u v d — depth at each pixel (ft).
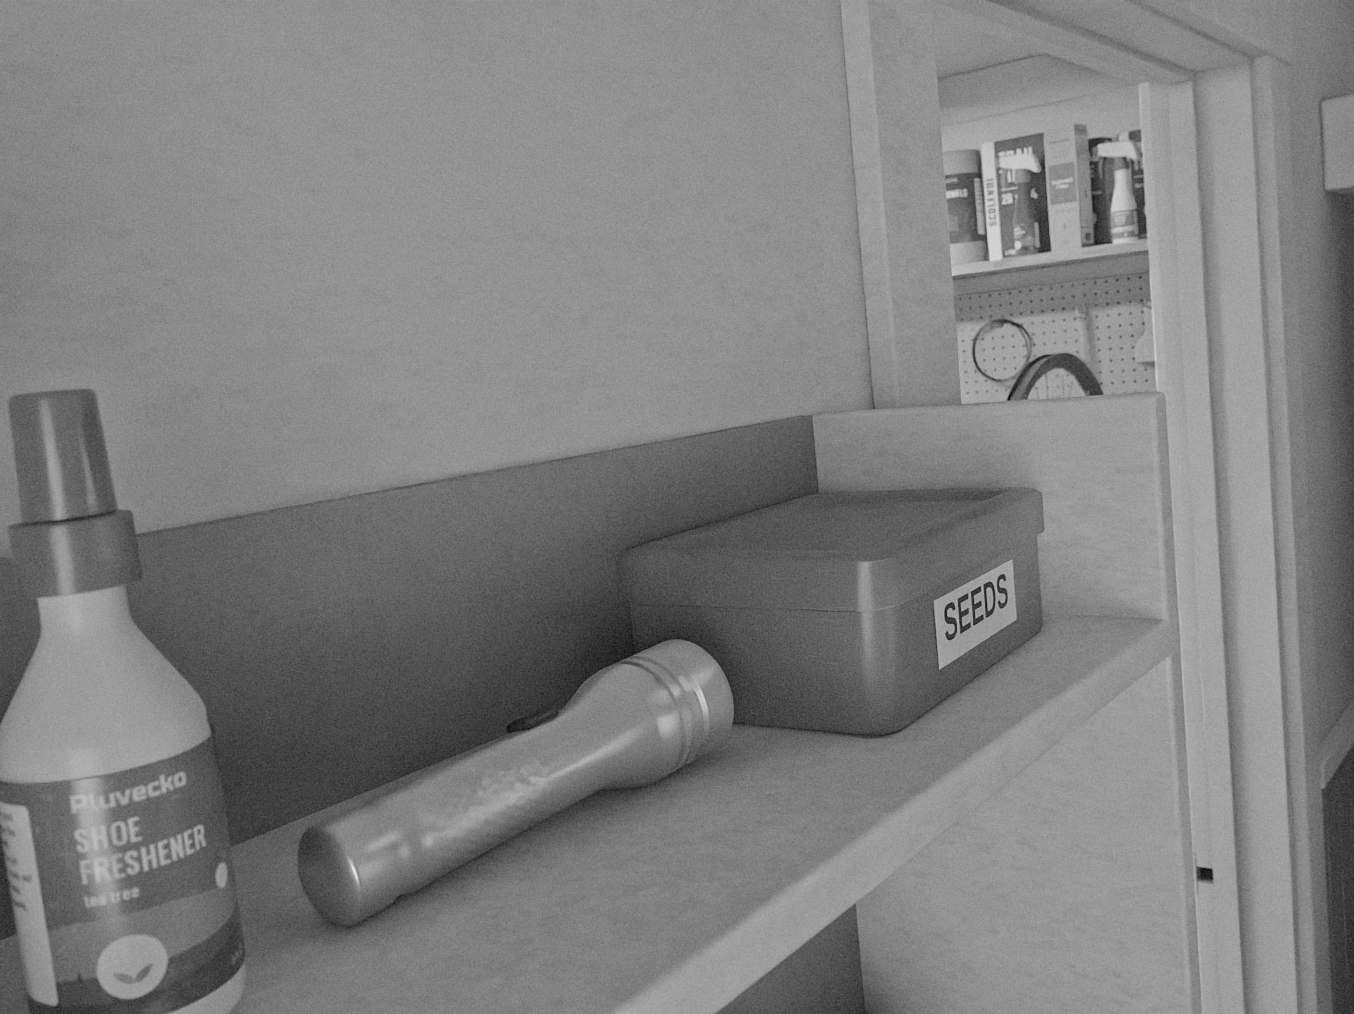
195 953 0.963
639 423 2.000
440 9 1.686
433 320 1.669
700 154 2.136
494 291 1.756
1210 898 5.544
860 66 2.488
